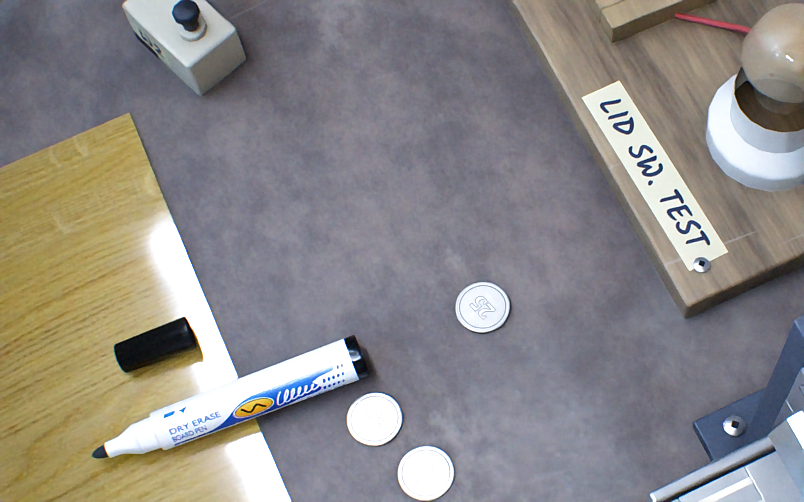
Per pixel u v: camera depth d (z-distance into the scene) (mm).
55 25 715
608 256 662
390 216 671
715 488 502
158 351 630
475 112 692
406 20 713
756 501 500
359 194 675
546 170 680
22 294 655
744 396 635
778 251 643
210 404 613
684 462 623
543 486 619
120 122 690
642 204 652
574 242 665
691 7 689
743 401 626
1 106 696
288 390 617
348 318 651
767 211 651
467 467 623
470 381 638
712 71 680
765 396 537
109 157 683
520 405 634
